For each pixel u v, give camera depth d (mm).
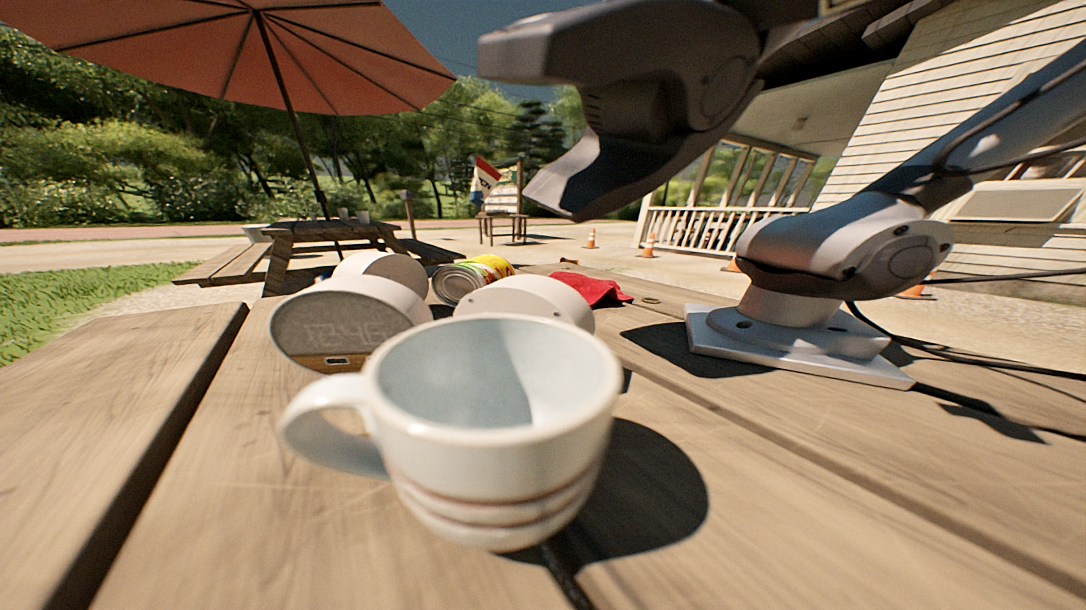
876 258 183
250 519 121
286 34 1872
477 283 341
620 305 386
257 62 2090
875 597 98
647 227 5156
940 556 110
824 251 202
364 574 103
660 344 277
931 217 2707
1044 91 154
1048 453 156
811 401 197
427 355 122
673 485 137
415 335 111
